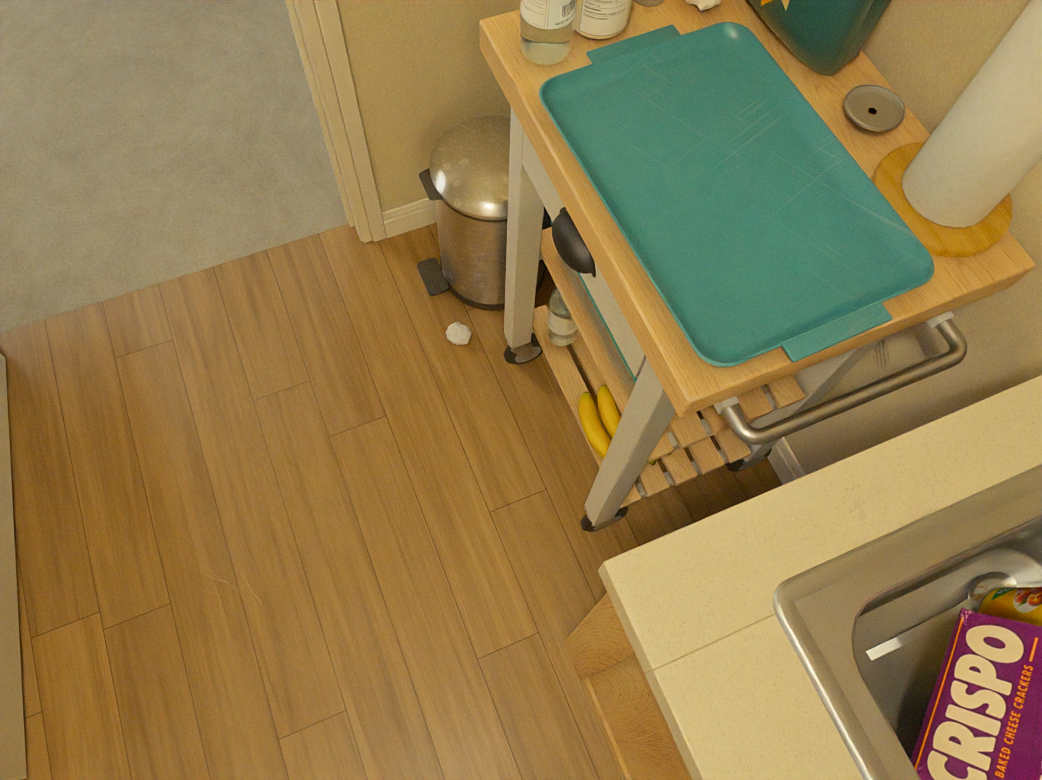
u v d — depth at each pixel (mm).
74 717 1374
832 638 598
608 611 869
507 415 1640
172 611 1454
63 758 1346
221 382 1654
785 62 914
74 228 1808
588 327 1222
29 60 2025
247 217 1835
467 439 1615
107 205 1838
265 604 1464
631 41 891
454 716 1391
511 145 1065
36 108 1957
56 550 1496
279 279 1765
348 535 1523
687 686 583
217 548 1506
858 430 1296
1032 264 802
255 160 1907
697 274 781
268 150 1921
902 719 716
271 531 1523
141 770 1342
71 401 1626
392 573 1495
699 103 878
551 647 1446
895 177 830
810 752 566
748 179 834
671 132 859
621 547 1528
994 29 811
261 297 1744
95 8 2111
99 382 1646
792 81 901
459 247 1554
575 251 908
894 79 961
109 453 1581
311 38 1273
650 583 615
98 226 1813
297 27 1308
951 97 891
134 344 1686
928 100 923
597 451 1405
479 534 1531
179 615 1451
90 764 1343
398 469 1583
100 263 1770
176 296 1739
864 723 573
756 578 619
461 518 1544
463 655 1435
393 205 1747
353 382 1662
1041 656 596
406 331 1718
